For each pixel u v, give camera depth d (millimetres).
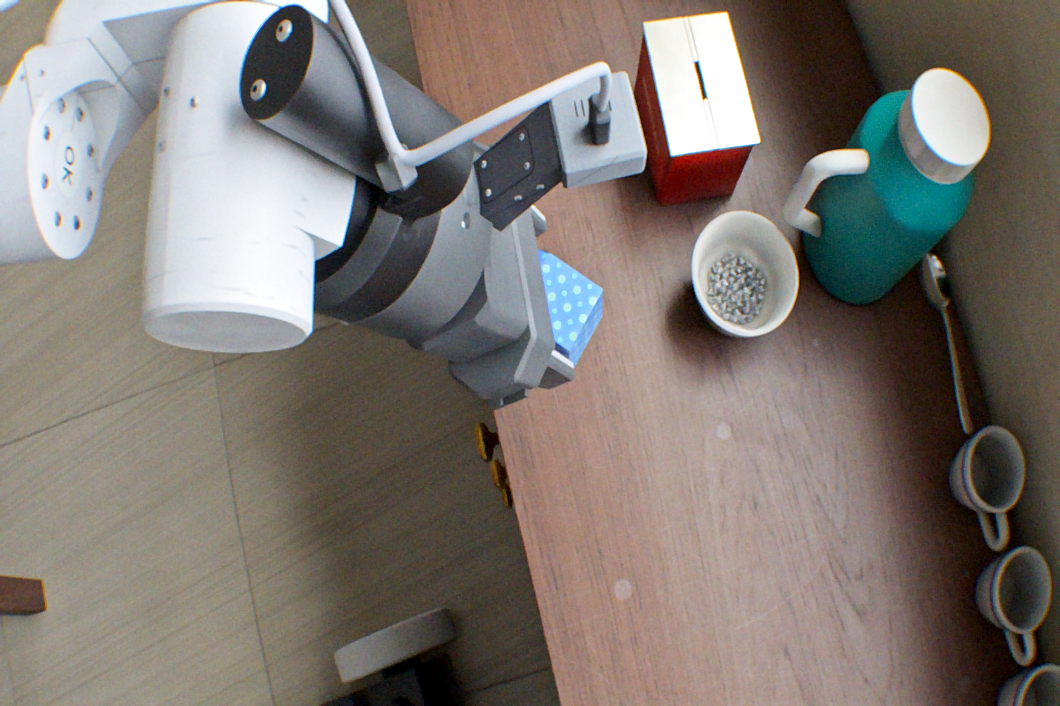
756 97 713
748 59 721
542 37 725
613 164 340
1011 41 518
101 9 267
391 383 1485
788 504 644
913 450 651
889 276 608
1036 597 590
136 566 1418
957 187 508
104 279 1530
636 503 645
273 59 244
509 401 450
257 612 1405
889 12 682
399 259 332
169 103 268
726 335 643
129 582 1412
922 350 668
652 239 687
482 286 398
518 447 655
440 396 1480
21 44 1653
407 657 1207
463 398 1480
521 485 649
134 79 305
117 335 1507
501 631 1400
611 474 650
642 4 732
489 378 436
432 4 734
